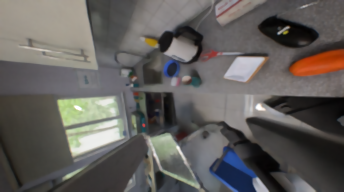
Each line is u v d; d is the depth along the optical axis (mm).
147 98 1902
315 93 241
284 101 673
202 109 1472
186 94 1706
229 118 1166
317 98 573
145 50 877
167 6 414
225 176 554
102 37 643
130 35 628
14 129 979
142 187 2171
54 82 1142
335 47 213
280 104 685
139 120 1535
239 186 496
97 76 1426
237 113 1087
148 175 1887
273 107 715
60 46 336
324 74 228
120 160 51
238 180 532
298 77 258
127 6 409
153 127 1973
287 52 267
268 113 879
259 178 204
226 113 1187
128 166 54
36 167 1101
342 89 214
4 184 977
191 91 576
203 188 789
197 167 1755
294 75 263
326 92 229
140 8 421
